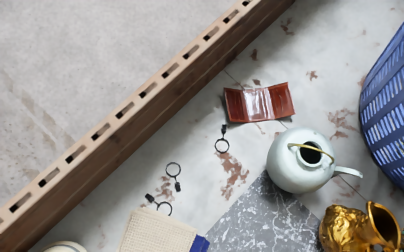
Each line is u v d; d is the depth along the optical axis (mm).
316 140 998
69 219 1053
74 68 1769
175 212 1087
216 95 1197
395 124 1005
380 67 1087
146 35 1852
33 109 1697
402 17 1348
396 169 1103
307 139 996
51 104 1711
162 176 1111
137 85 1777
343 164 1177
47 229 1012
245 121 1176
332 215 1040
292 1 1285
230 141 1161
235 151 1154
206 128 1165
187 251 1022
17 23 1801
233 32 997
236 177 1132
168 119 1150
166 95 936
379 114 1074
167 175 1113
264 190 1127
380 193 1164
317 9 1322
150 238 1031
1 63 1740
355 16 1330
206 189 1114
